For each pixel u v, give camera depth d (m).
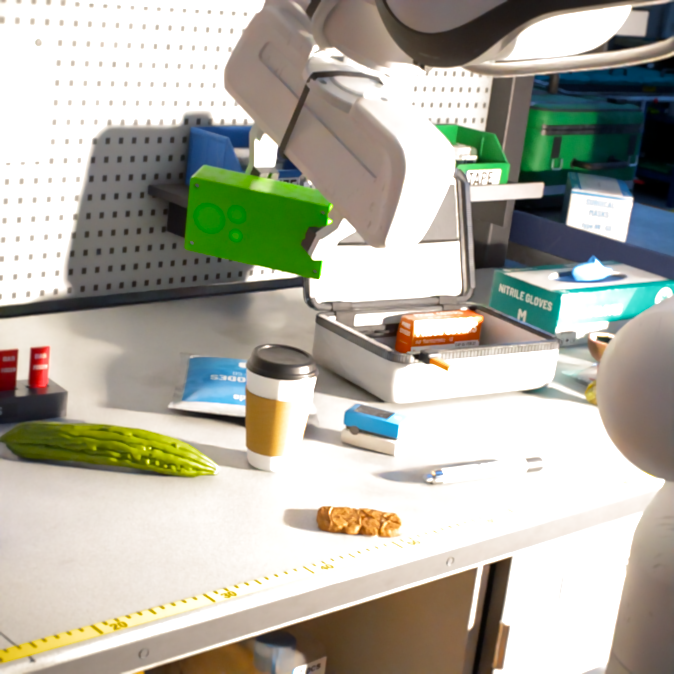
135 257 1.875
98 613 1.048
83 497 1.243
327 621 1.549
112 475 1.298
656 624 0.873
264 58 1.010
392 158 0.913
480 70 0.842
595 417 1.628
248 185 1.014
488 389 1.633
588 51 2.133
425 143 0.926
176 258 1.921
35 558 1.121
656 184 9.368
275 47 1.001
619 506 1.416
